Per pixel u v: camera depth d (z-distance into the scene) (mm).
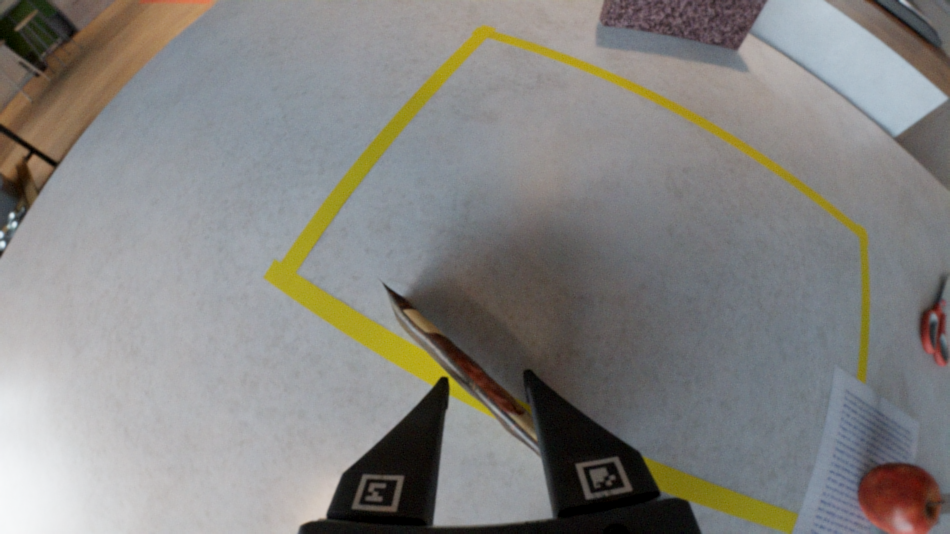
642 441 215
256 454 215
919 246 260
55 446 200
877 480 150
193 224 288
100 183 322
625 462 112
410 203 287
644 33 382
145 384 231
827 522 166
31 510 168
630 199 284
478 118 319
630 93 334
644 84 340
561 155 302
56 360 235
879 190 294
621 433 218
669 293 254
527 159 300
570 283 259
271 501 202
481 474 212
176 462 208
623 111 323
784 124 328
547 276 261
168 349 244
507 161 300
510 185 291
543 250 269
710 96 338
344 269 267
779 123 328
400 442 142
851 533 156
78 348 241
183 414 224
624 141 308
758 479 193
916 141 803
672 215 278
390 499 109
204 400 229
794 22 369
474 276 263
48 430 205
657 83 342
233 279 266
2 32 1683
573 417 146
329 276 265
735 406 217
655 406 223
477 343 245
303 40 387
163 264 274
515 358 241
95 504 184
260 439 220
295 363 241
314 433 223
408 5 405
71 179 333
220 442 217
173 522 188
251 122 333
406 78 344
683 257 264
